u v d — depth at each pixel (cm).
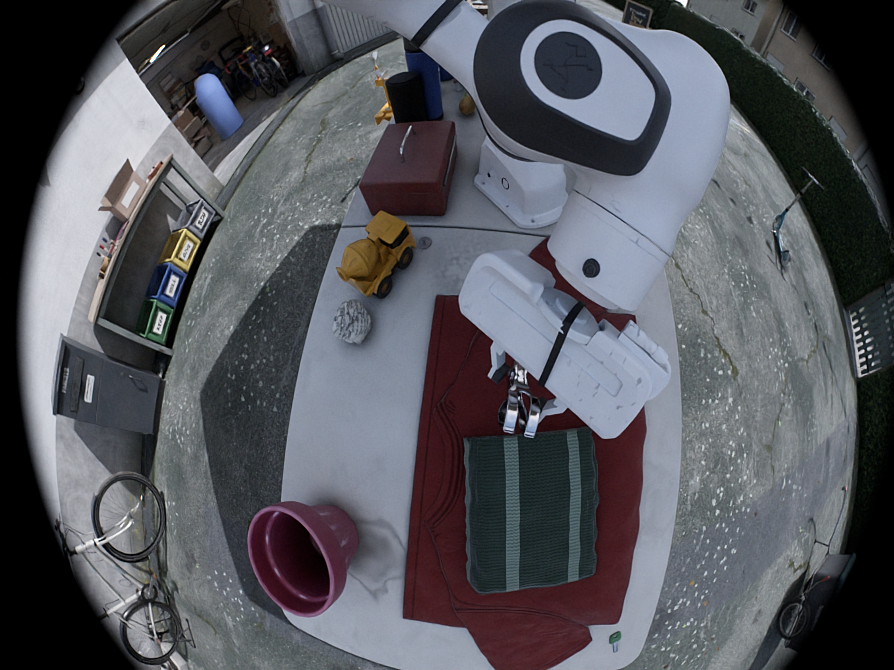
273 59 196.8
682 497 85.5
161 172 87.0
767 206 141.2
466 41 14.8
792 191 157.4
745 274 118.0
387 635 25.7
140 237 99.5
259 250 144.7
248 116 244.7
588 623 23.5
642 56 6.6
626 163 10.1
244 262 143.2
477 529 27.3
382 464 34.7
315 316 42.5
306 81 250.1
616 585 24.2
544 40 7.3
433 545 30.4
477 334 38.8
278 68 211.7
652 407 34.3
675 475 30.4
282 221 150.4
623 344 18.1
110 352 79.2
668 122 8.6
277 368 117.9
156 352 130.1
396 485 33.7
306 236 143.0
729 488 81.1
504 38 7.8
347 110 192.9
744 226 131.6
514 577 24.8
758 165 166.1
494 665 22.9
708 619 54.9
